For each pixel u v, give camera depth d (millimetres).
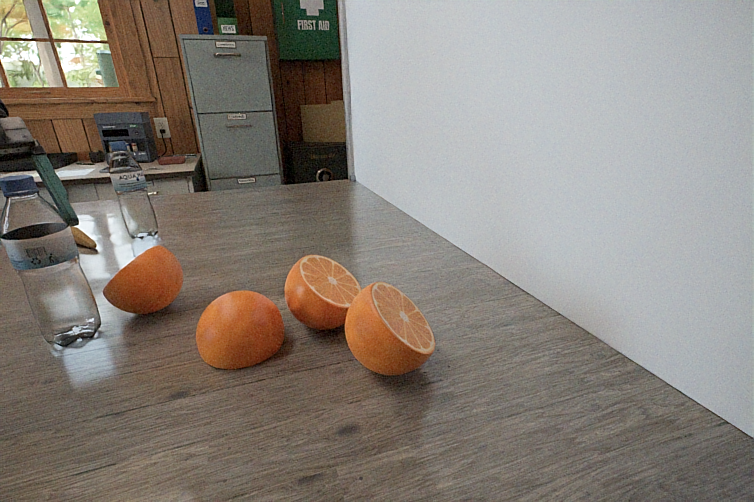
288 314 568
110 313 589
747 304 338
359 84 1275
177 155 2352
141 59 2317
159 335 529
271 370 452
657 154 390
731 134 332
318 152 2395
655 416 373
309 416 385
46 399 422
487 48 620
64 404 414
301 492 312
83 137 2362
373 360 397
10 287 687
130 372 458
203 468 335
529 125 554
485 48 625
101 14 2246
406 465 331
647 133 397
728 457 332
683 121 364
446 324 530
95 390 432
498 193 643
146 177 1890
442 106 779
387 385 422
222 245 852
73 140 2351
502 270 662
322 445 352
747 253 332
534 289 591
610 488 308
